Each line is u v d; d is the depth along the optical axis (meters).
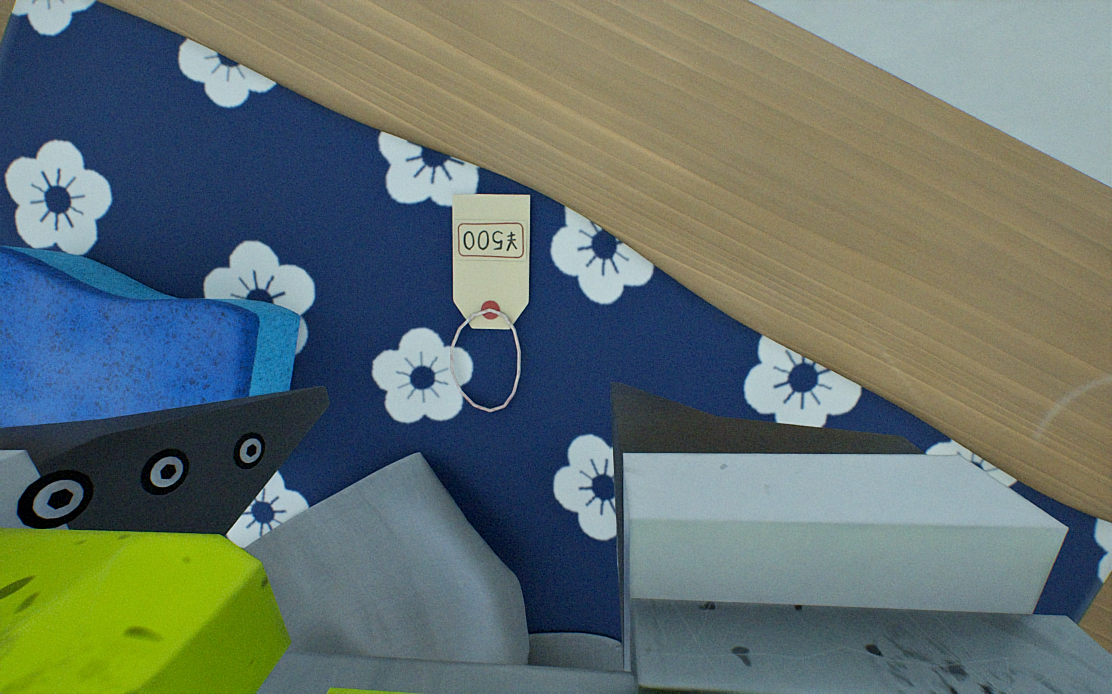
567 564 0.159
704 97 0.138
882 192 0.138
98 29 0.146
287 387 0.154
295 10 0.142
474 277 0.147
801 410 0.146
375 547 0.159
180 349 0.129
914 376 0.144
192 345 0.129
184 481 0.079
